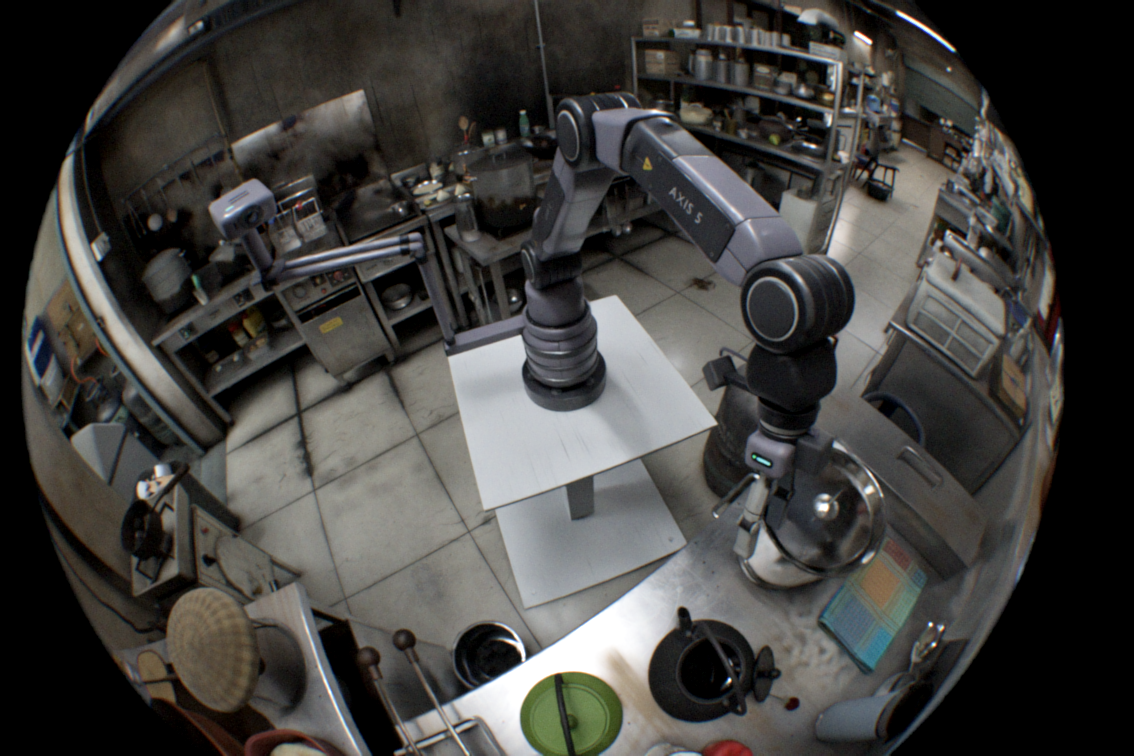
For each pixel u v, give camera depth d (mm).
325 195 2035
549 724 379
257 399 2193
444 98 2075
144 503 739
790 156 1948
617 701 414
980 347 618
